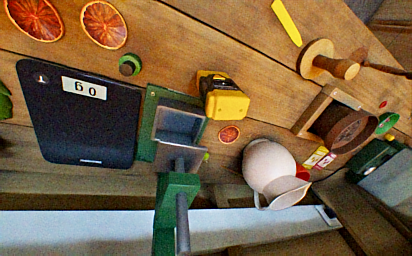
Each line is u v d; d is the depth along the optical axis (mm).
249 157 379
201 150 222
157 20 220
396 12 1031
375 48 332
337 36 296
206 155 402
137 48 236
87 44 218
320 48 289
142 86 273
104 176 387
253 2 232
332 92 346
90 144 301
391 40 1035
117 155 333
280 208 358
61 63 224
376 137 589
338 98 363
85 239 279
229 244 379
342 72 245
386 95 443
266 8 241
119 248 289
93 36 211
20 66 201
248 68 297
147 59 248
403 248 723
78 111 256
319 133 396
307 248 509
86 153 312
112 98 257
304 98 377
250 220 459
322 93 366
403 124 578
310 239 545
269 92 343
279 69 313
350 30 294
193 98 298
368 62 315
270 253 446
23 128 268
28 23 187
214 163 454
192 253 343
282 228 482
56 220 282
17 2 174
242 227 430
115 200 394
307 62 302
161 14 217
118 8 202
